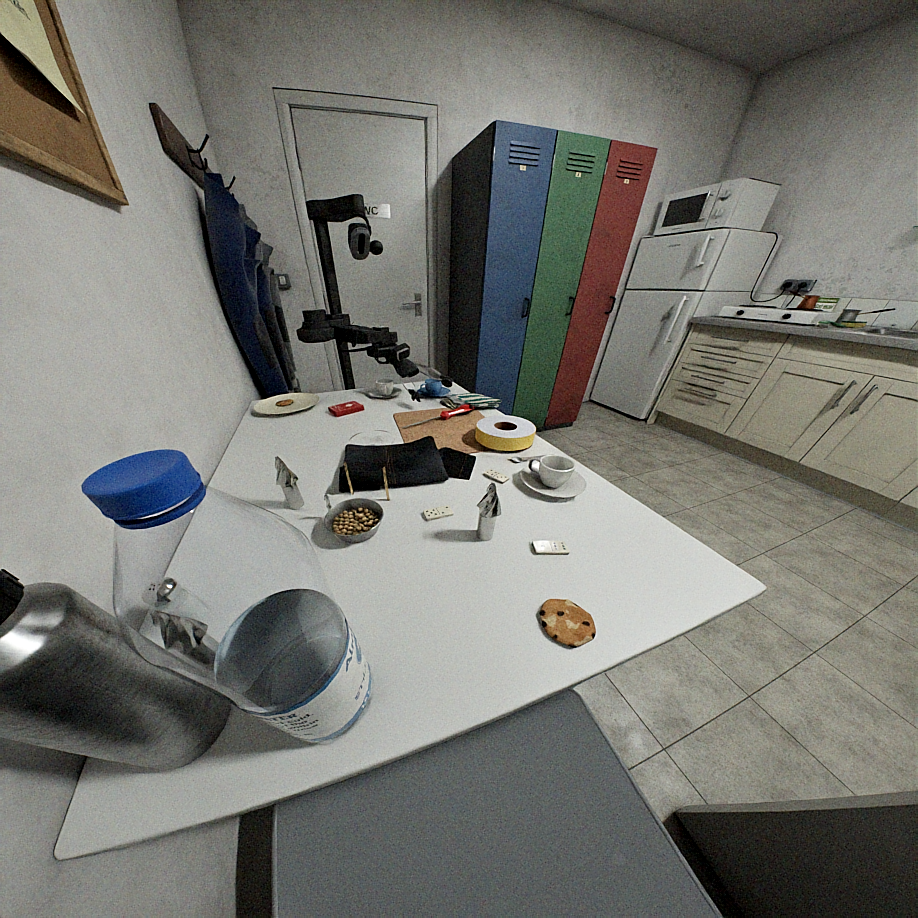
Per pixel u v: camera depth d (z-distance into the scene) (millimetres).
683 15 1223
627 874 287
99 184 389
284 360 1253
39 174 306
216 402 732
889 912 266
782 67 1488
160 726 186
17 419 249
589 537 442
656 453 1922
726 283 1781
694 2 1149
